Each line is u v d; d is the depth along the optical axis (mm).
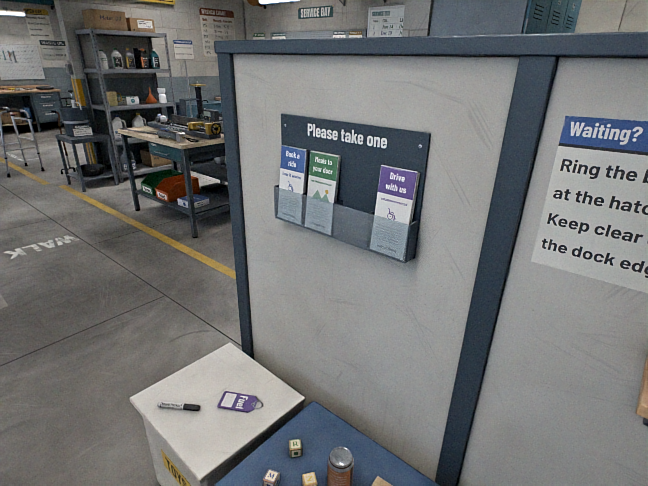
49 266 3066
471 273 907
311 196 1115
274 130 1174
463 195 863
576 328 796
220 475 1146
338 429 1229
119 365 2099
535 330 851
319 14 5344
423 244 965
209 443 1177
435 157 877
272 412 1283
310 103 1056
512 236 809
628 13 3174
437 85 826
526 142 740
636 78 624
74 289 2771
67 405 1854
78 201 4434
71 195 4619
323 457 1141
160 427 1225
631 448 798
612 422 807
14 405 1849
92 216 4029
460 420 1041
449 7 1898
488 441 1019
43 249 3331
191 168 4404
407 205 930
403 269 1026
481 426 1019
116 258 3205
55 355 2161
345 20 5128
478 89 778
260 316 1531
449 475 1126
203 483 1137
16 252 3270
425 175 904
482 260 866
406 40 821
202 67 5947
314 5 5356
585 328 785
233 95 1232
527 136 736
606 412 808
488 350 932
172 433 1206
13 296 2679
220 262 3172
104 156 5261
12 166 5758
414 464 1226
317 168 1081
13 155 6382
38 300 2640
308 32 5519
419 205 932
